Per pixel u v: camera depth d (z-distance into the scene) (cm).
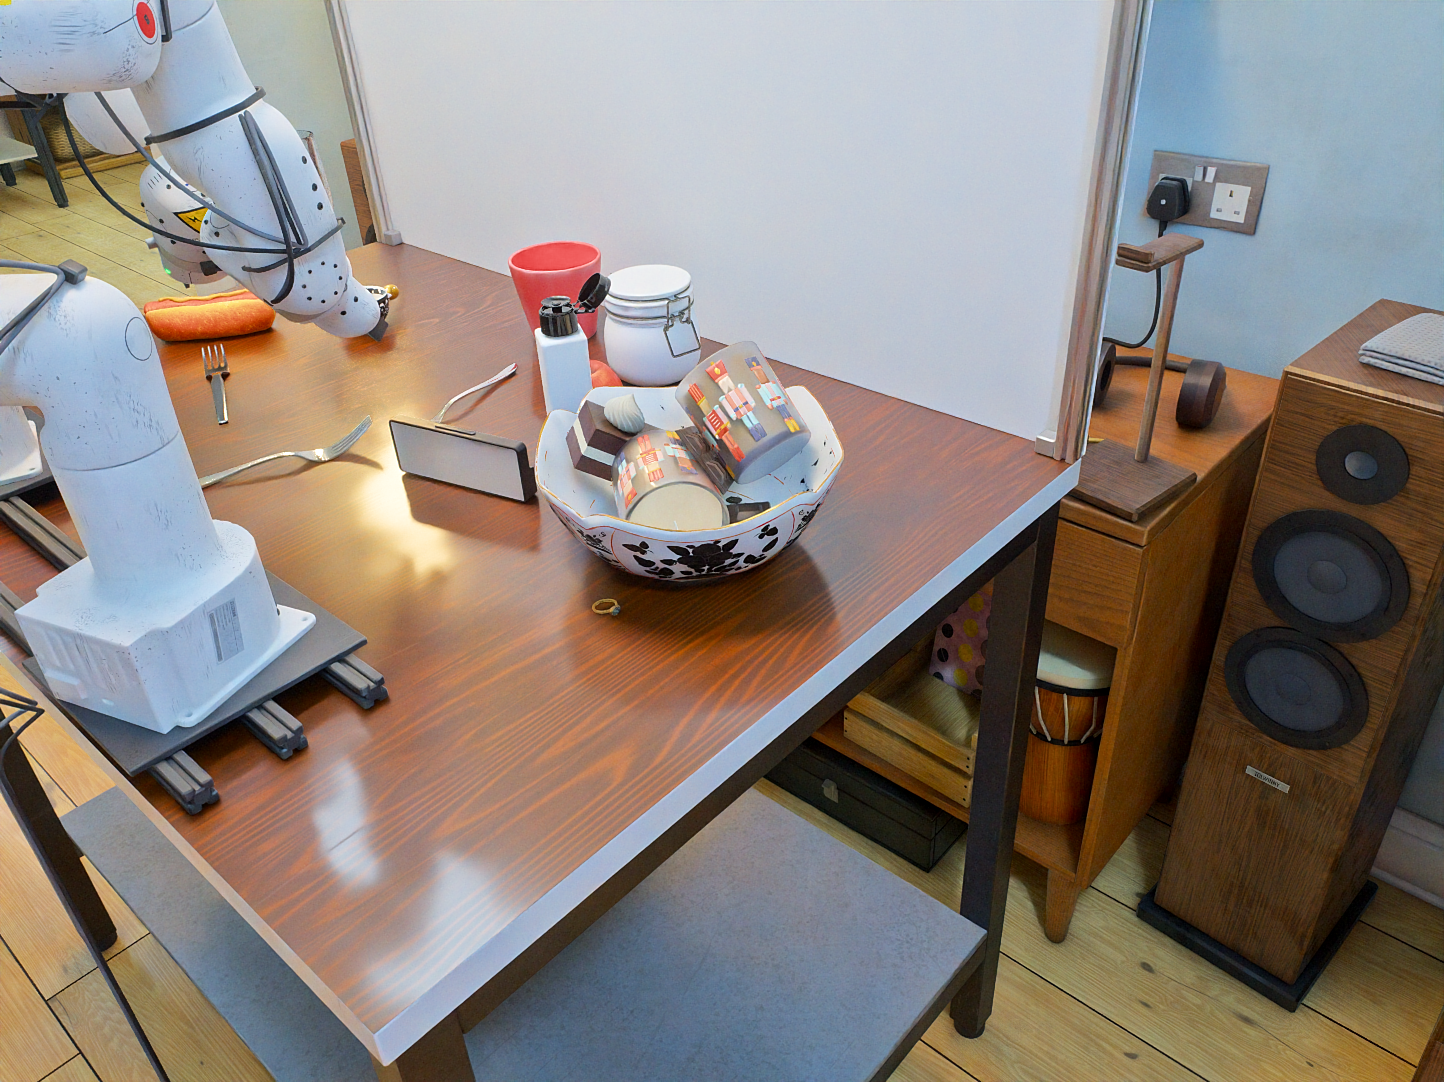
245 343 139.7
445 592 92.9
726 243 125.1
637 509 87.0
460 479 106.8
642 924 142.4
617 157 130.8
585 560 95.8
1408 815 165.4
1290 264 143.7
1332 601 125.3
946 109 100.1
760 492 100.7
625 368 121.0
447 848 69.9
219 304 139.1
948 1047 151.8
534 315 132.5
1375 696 126.7
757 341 128.5
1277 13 132.7
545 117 136.1
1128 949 163.1
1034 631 115.6
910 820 172.8
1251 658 135.8
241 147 81.1
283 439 117.5
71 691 77.4
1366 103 130.6
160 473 73.3
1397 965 159.1
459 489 107.0
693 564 85.7
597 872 69.8
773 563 94.1
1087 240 94.5
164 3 74.7
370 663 85.6
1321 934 154.5
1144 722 146.0
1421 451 112.4
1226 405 142.3
